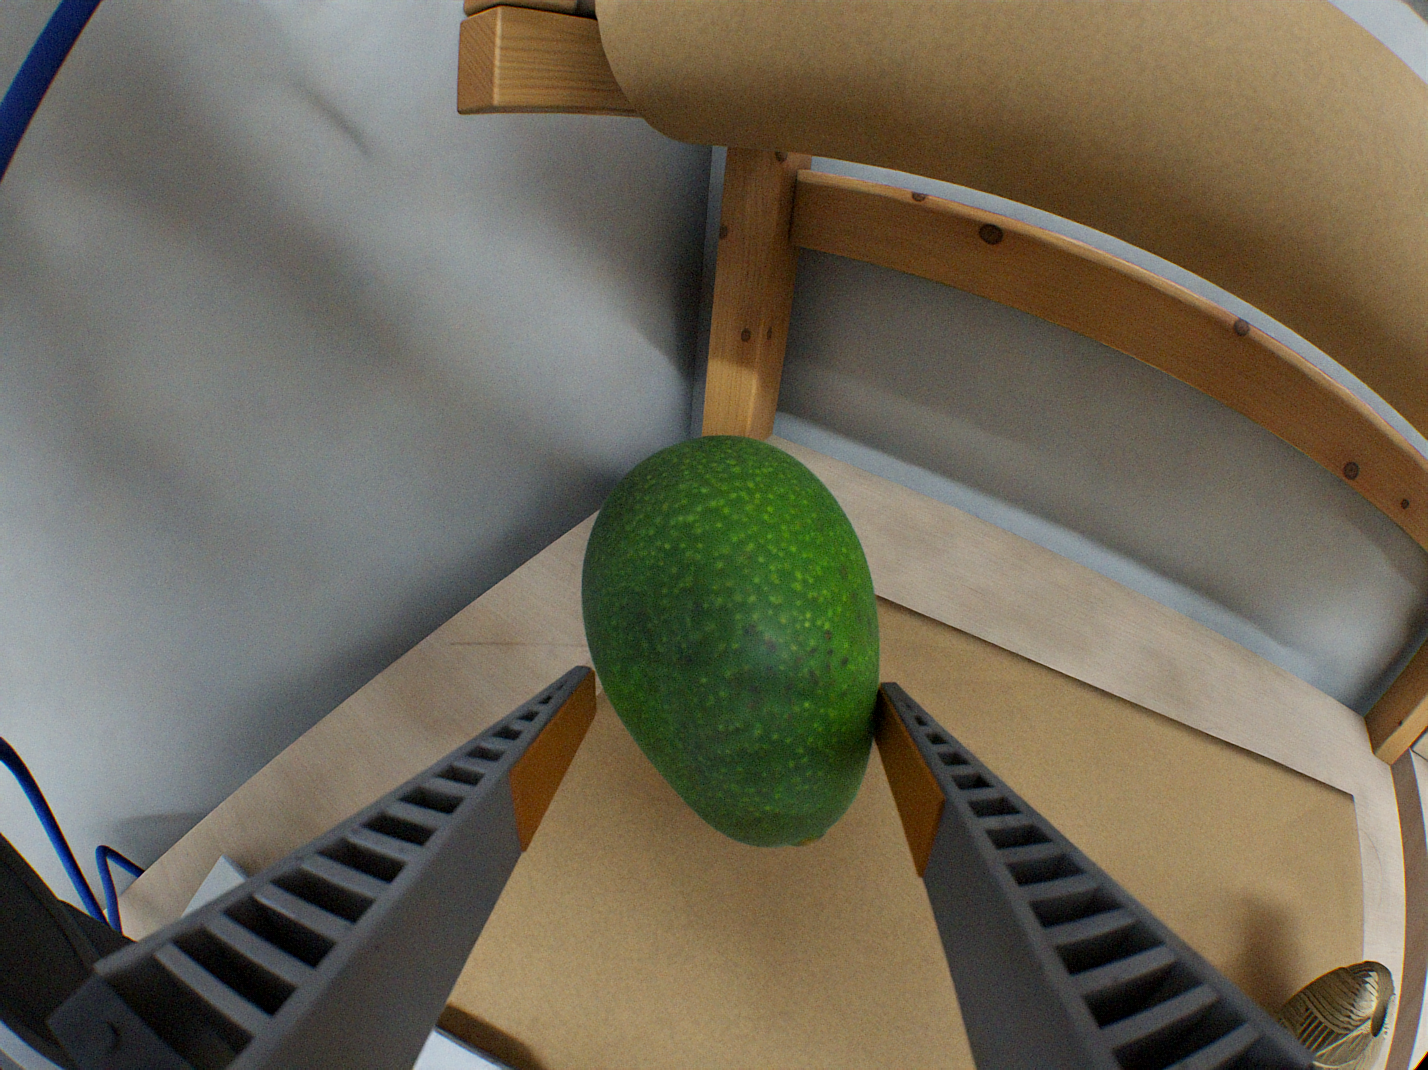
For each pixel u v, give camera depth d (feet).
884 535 1.107
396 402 0.774
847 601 0.341
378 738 0.648
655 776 0.666
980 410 1.137
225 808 0.496
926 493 1.318
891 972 0.466
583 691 0.393
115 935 0.183
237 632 0.631
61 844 0.198
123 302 0.337
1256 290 0.257
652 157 1.004
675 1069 0.375
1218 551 0.910
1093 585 1.028
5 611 0.254
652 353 1.323
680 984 0.456
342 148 0.501
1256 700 0.752
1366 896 0.293
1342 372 0.552
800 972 0.471
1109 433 0.979
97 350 0.326
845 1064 0.379
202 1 0.205
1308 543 0.738
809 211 0.986
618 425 1.327
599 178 0.919
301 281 0.550
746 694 0.316
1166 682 0.809
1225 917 0.420
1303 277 0.199
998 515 1.231
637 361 1.285
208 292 0.438
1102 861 0.550
